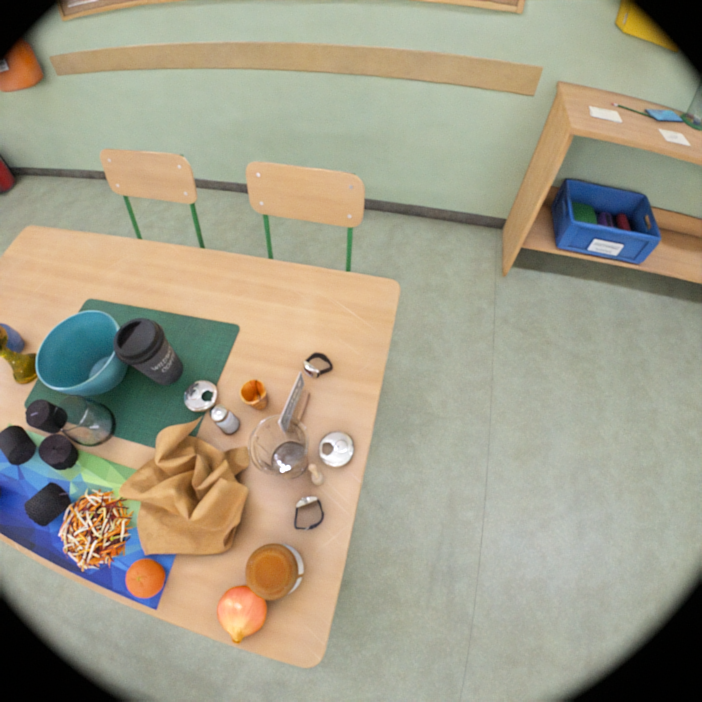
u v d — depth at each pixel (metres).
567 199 1.561
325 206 1.102
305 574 0.612
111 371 0.710
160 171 1.150
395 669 1.045
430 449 1.408
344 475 0.697
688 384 1.498
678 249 1.625
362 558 1.222
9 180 2.334
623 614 1.073
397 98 1.550
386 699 0.999
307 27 1.375
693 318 1.675
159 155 1.110
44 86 1.793
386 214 2.078
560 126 1.274
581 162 1.575
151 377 0.754
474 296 1.771
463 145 1.661
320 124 1.735
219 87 1.669
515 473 1.350
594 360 1.578
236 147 1.947
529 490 1.316
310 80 1.562
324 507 0.668
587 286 1.788
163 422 0.756
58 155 2.241
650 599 1.084
